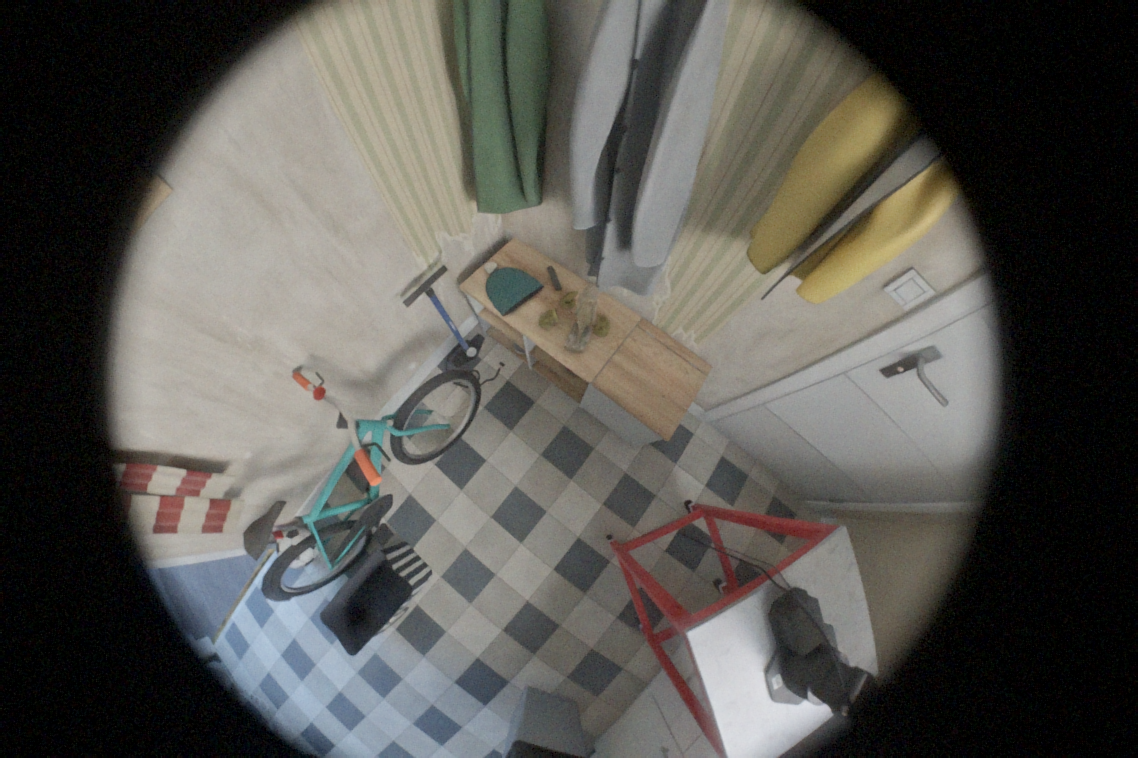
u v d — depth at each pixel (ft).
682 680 2.212
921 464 1.941
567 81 1.790
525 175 2.469
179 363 1.496
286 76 1.068
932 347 1.325
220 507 2.183
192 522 1.855
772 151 1.364
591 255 3.230
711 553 4.058
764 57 0.962
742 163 1.557
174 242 1.098
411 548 4.006
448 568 3.991
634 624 3.723
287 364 2.528
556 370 4.210
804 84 0.943
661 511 4.297
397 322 3.648
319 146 1.600
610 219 2.268
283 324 2.260
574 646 3.619
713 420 4.542
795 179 1.177
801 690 1.071
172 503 1.632
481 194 2.722
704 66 1.014
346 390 3.540
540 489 4.415
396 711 3.105
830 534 1.627
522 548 4.119
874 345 1.707
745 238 1.981
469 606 3.806
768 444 3.900
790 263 1.857
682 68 0.939
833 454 2.965
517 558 4.068
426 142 2.318
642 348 3.527
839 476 3.142
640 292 3.205
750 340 2.749
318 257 2.203
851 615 1.366
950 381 1.321
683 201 1.866
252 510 2.949
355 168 1.962
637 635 3.662
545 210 3.291
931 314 1.202
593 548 4.127
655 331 3.608
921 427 1.750
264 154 1.311
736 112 1.319
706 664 1.353
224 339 1.794
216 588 3.476
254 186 1.391
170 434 1.602
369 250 2.631
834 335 1.979
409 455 3.661
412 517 4.232
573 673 3.467
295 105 1.255
